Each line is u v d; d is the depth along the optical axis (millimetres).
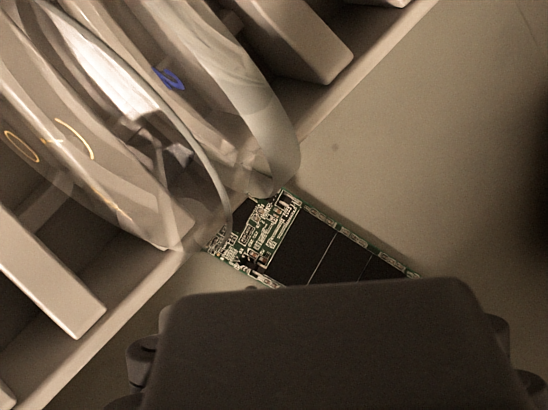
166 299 255
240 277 263
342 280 275
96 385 251
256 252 263
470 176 291
